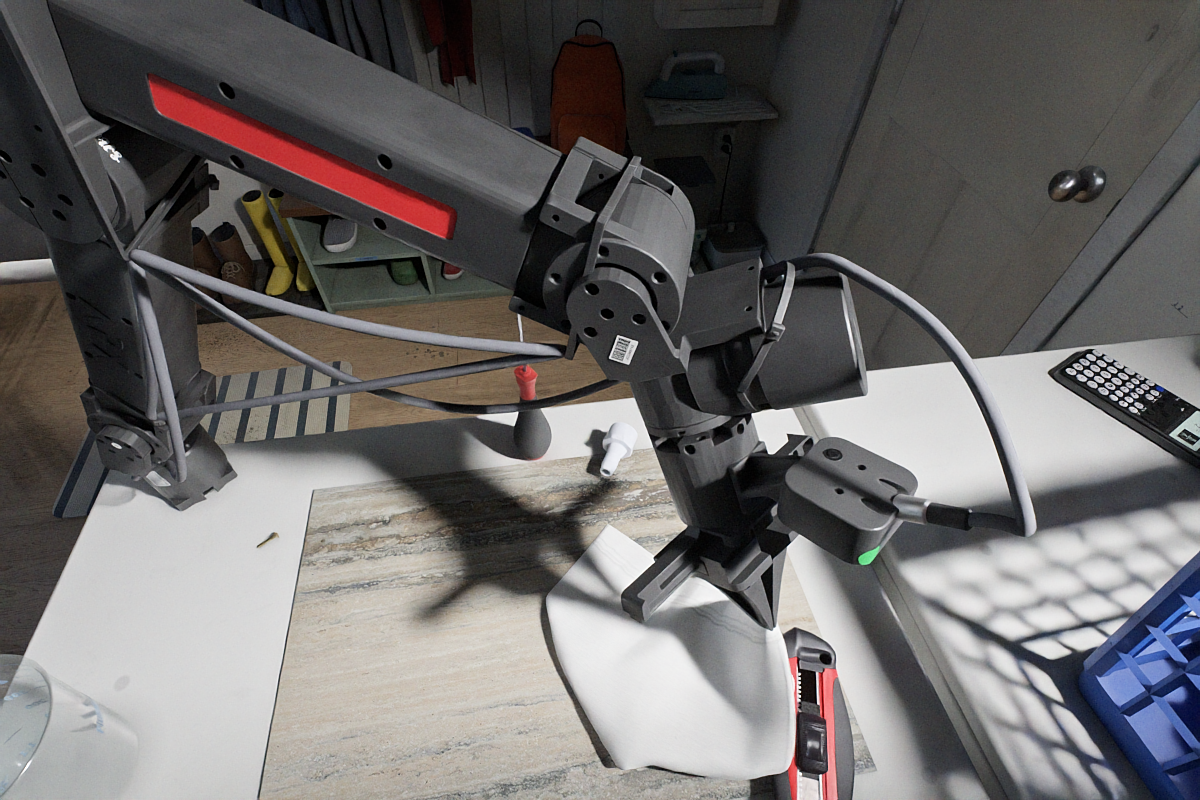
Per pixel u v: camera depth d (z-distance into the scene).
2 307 2.190
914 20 1.400
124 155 0.252
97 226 0.255
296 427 1.817
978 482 0.554
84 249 0.294
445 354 2.050
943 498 0.541
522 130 2.027
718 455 0.293
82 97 0.225
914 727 0.415
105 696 0.423
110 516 0.520
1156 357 0.669
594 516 0.522
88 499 1.640
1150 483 0.555
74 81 0.221
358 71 0.230
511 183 0.224
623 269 0.230
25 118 0.219
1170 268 0.917
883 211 1.602
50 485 1.678
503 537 0.507
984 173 1.250
